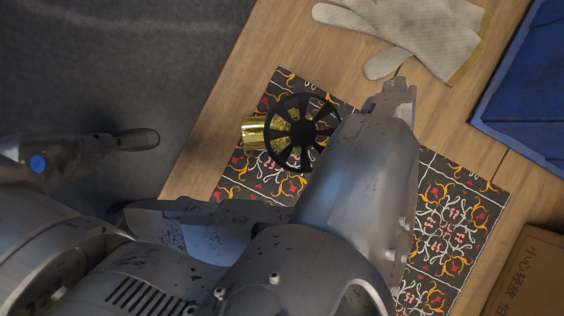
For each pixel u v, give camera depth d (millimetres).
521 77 431
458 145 473
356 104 443
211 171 423
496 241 498
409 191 157
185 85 1219
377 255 128
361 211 130
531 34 450
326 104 295
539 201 502
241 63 415
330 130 301
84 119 1178
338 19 422
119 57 1176
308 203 139
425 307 488
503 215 495
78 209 1204
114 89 1183
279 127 330
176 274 115
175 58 1204
